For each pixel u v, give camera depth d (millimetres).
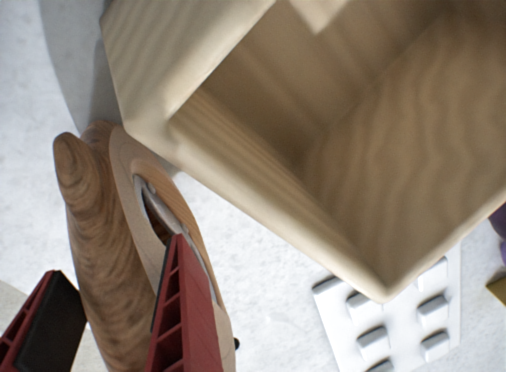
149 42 127
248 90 230
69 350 130
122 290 125
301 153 264
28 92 201
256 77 228
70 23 192
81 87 207
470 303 445
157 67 112
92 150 158
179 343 101
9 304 1019
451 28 236
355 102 256
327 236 167
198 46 105
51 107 208
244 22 104
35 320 121
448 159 198
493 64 207
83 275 133
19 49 190
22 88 199
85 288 131
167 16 128
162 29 125
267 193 141
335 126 258
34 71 197
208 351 107
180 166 121
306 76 237
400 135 223
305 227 151
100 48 201
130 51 135
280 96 238
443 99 216
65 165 147
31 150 215
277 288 333
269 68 228
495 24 218
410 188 203
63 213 239
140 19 146
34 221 236
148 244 138
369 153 230
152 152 238
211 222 277
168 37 118
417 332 424
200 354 99
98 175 148
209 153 123
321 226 175
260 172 163
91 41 198
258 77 228
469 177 187
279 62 228
